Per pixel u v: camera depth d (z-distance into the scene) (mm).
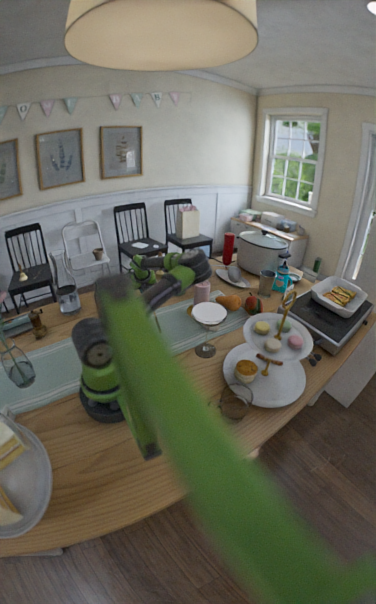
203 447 89
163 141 2266
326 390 1429
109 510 355
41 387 615
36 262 2183
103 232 2467
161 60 427
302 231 2682
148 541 706
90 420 546
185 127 2291
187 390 115
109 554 620
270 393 624
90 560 572
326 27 557
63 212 2105
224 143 2663
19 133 1436
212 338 833
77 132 1742
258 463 1061
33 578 381
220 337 838
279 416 563
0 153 1425
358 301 929
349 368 1234
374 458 931
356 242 2288
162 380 120
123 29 243
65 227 2092
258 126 2707
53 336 813
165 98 1970
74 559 556
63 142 1725
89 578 482
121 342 144
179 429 97
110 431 526
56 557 538
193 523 796
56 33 731
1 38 486
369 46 532
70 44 258
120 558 610
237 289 1124
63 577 448
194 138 2426
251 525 59
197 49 358
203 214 3084
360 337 820
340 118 1717
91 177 2084
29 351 737
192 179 2723
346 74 1136
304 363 722
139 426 329
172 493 402
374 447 995
